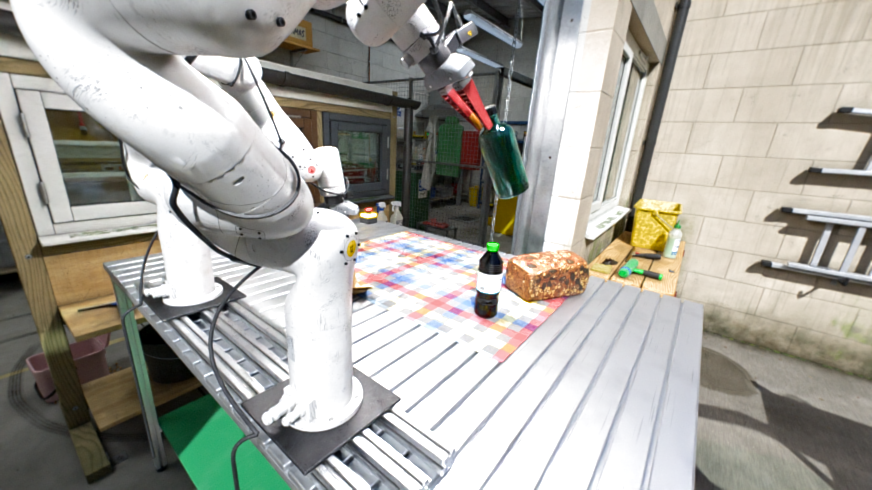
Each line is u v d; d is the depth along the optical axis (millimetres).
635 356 786
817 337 2391
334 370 494
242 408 576
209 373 654
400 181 5050
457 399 623
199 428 1333
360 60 5397
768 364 2365
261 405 537
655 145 2723
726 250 2589
